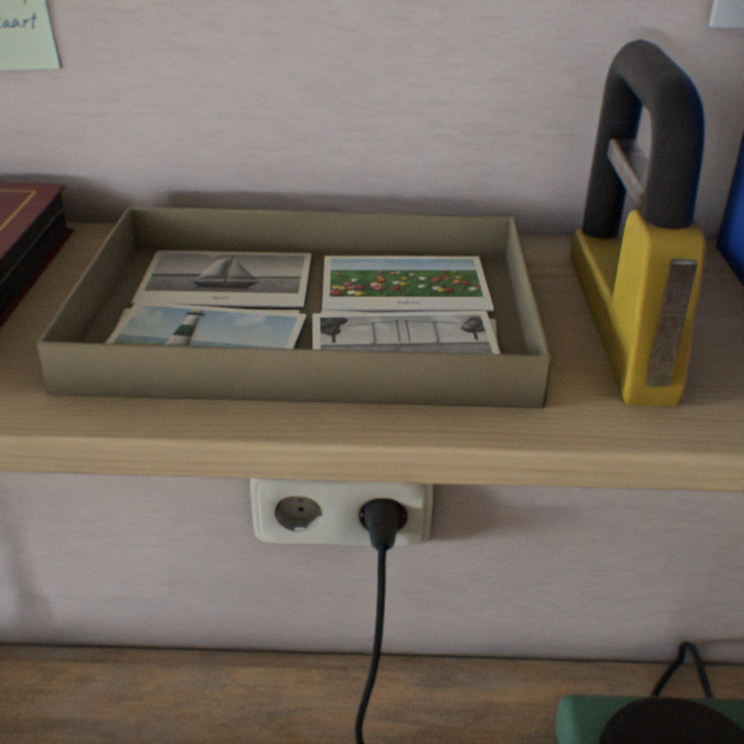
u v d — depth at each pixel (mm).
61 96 579
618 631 840
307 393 440
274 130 589
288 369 433
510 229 565
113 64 568
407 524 744
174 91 576
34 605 836
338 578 810
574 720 736
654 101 419
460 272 555
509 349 484
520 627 840
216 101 579
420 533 749
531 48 558
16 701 804
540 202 612
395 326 495
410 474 421
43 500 766
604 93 518
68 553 799
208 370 434
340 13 549
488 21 549
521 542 782
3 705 800
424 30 553
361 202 615
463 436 422
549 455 414
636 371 437
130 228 568
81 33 558
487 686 827
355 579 810
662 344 426
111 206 620
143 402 440
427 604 826
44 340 432
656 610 824
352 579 810
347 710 803
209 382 438
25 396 443
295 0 545
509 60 562
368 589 817
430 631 845
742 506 755
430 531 777
